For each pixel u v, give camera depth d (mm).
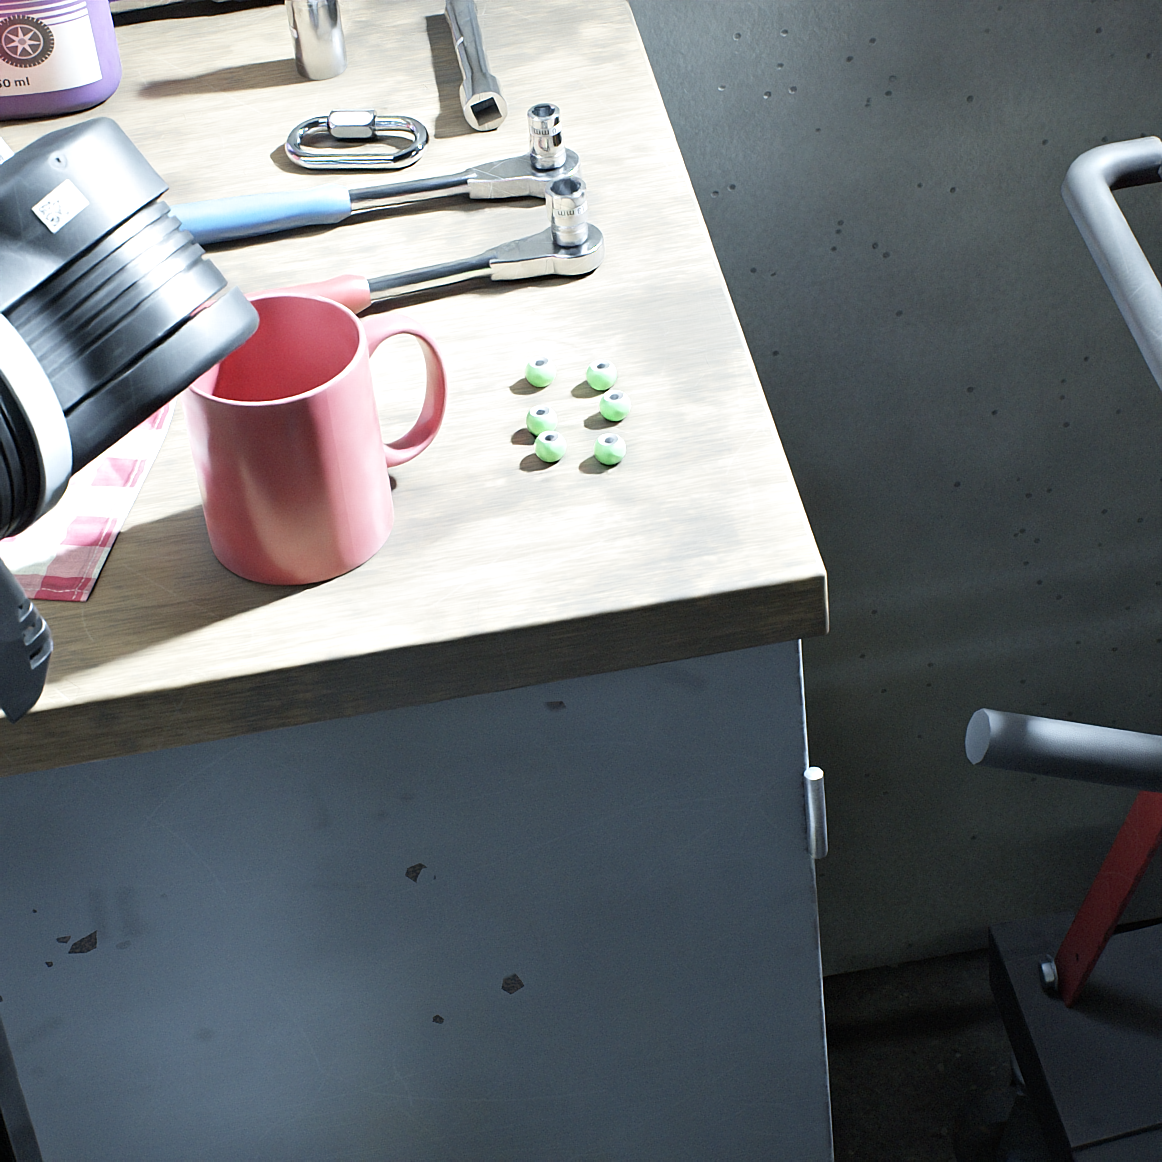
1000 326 2048
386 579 1389
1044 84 1942
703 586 1365
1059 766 1421
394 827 1438
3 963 1454
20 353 1015
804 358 2041
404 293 1542
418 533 1411
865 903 2353
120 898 1440
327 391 1336
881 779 2278
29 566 1417
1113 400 2099
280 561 1382
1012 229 2003
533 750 1422
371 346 1384
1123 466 2134
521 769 1428
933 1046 2348
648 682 1407
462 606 1370
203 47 1753
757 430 1444
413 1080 1541
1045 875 2363
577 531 1401
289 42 1748
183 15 1782
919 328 2040
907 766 2274
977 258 2013
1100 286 2040
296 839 1434
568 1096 1564
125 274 1047
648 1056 1555
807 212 1973
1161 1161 2001
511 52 1718
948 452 2105
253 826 1425
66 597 1398
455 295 1549
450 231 1592
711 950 1516
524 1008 1522
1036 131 1961
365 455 1371
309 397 1332
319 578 1389
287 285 1569
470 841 1450
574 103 1672
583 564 1383
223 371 1401
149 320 1047
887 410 2076
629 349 1501
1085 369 2080
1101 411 2103
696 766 1442
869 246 1995
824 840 1475
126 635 1376
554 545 1395
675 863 1478
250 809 1419
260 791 1413
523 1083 1554
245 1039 1507
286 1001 1495
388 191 1599
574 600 1366
